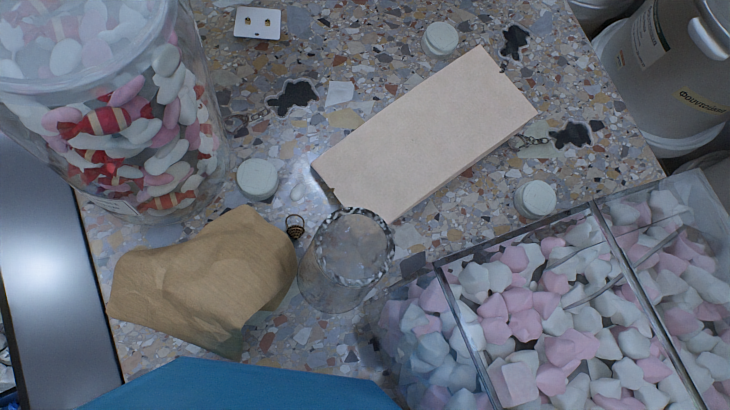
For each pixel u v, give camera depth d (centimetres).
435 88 49.4
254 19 53.1
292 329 44.8
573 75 58.7
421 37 56.9
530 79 57.5
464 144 48.0
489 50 57.9
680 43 101.8
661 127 120.2
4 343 52.7
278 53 53.2
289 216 47.6
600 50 130.2
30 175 46.0
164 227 45.7
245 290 38.5
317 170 48.3
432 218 50.3
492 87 50.1
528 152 54.5
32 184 45.7
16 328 42.0
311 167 49.8
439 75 49.7
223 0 54.1
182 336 41.0
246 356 43.5
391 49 55.7
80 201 45.2
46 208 45.3
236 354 41.6
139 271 39.8
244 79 51.6
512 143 54.5
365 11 56.7
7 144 46.5
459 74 50.0
